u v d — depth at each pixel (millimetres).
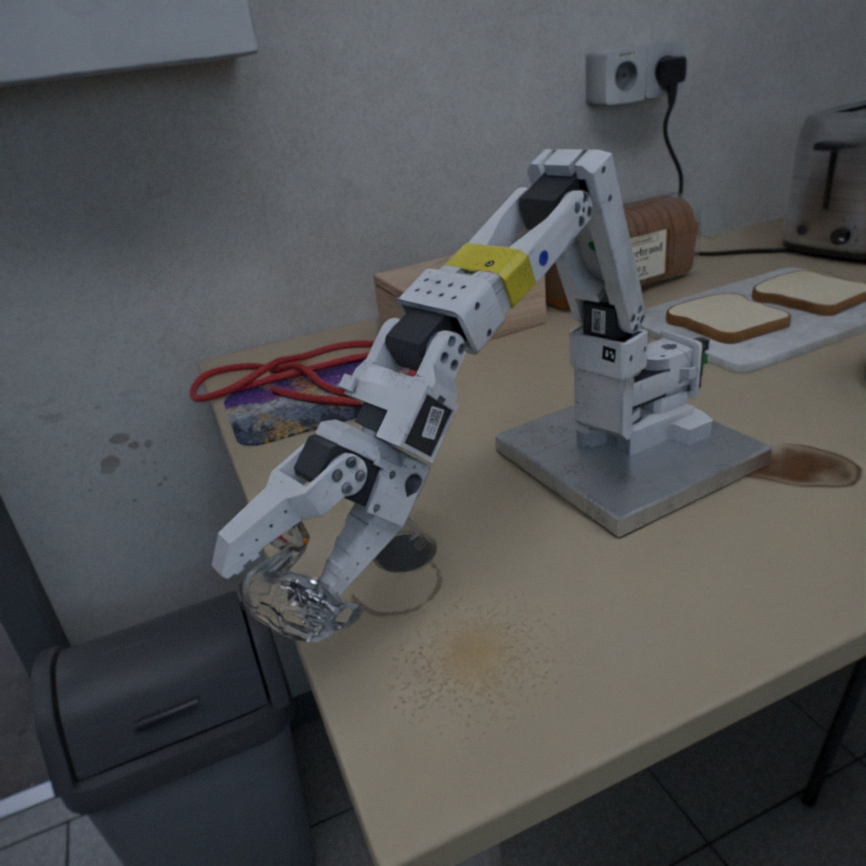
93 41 662
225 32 701
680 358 590
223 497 1066
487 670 435
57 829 1176
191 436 1009
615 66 987
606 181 451
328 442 380
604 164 444
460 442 685
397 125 951
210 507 1064
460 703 415
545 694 414
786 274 931
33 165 808
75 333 895
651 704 400
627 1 1009
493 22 947
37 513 966
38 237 838
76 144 817
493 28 951
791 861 1007
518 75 989
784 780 1113
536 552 528
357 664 451
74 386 920
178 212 887
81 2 647
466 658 445
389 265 1025
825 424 641
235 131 877
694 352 594
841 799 1076
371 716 414
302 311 1001
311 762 1235
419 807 361
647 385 582
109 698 824
